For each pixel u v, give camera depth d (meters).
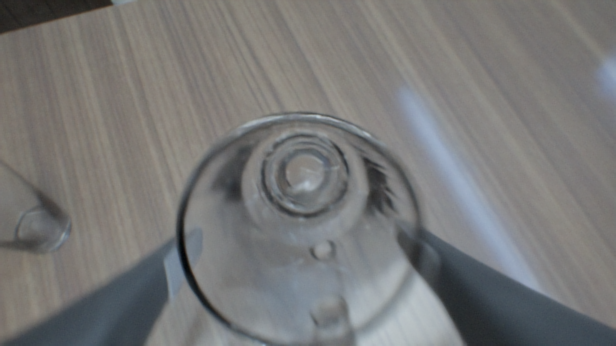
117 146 0.352
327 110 0.384
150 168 0.346
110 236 0.320
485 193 0.361
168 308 0.302
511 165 0.375
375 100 0.393
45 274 0.304
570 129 0.397
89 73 0.380
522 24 0.450
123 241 0.319
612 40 0.452
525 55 0.432
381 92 0.397
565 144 0.389
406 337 0.306
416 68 0.413
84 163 0.343
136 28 0.406
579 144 0.390
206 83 0.386
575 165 0.380
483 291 0.091
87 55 0.389
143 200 0.334
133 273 0.104
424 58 0.419
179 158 0.352
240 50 0.405
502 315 0.082
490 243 0.342
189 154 0.354
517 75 0.419
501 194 0.362
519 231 0.348
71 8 1.368
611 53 0.443
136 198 0.334
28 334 0.076
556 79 0.421
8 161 0.339
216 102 0.378
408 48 0.423
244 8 0.428
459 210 0.352
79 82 0.376
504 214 0.354
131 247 0.318
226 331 0.298
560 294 0.328
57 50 0.388
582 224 0.356
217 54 0.401
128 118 0.364
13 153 0.342
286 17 0.427
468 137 0.383
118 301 0.090
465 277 0.099
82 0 1.361
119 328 0.086
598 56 0.440
